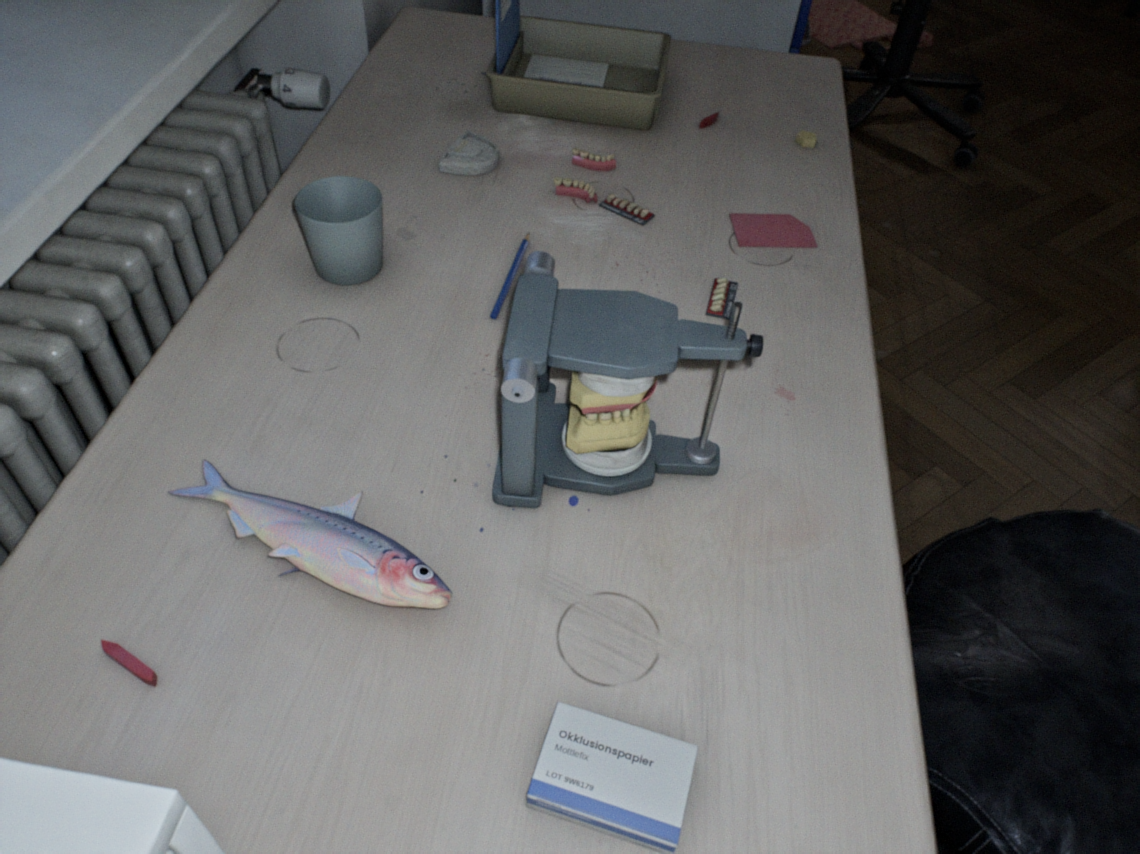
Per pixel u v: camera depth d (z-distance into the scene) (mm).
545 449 686
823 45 3140
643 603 617
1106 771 814
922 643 872
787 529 668
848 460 719
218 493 652
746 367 789
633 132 1063
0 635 575
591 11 1594
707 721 560
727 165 1022
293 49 1253
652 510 673
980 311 2150
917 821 525
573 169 999
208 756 529
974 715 828
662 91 1119
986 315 2141
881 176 2555
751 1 1539
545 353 577
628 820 495
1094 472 1808
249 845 497
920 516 1705
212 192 992
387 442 706
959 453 1824
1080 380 1998
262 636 584
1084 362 2041
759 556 649
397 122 1049
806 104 1134
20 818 252
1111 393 1973
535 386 563
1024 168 2626
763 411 752
